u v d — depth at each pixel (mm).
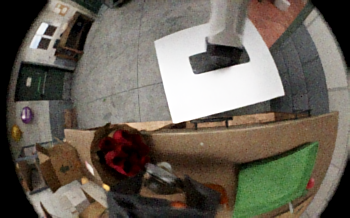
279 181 192
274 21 722
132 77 1349
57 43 950
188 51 323
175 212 61
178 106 344
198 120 366
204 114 324
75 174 407
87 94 1710
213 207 82
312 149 137
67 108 1847
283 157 163
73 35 1522
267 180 206
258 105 965
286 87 589
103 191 386
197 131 276
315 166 132
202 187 107
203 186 110
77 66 1914
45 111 1130
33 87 711
